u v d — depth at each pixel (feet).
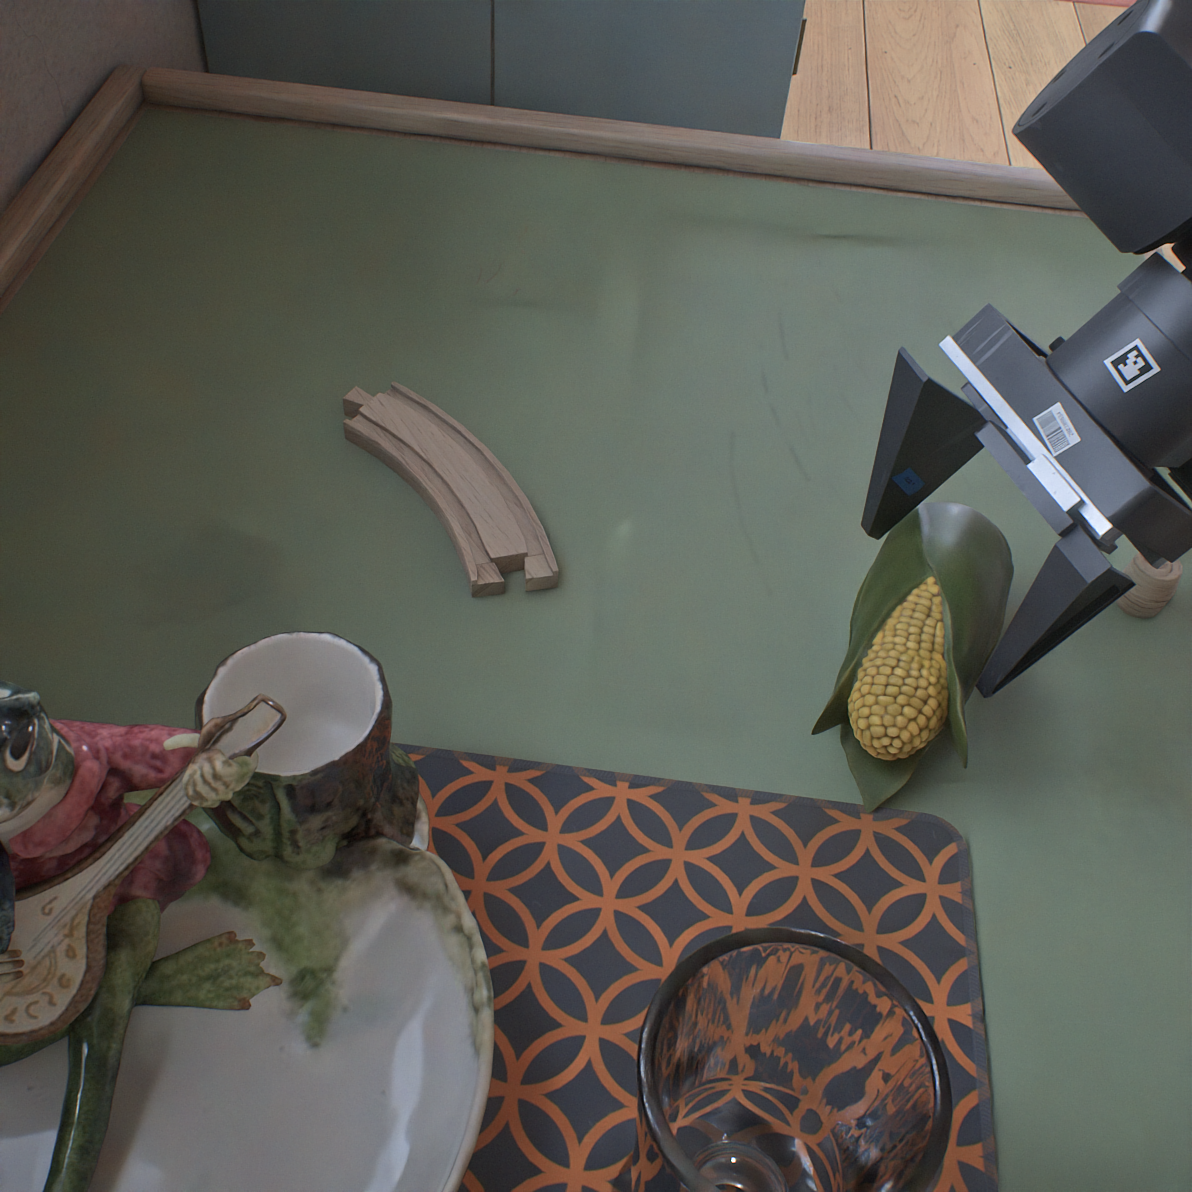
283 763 1.513
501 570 1.946
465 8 3.148
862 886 1.623
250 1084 1.380
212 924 1.426
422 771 1.698
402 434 2.089
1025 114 1.478
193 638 1.835
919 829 1.684
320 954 1.440
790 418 2.234
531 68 3.242
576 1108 1.419
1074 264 2.607
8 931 1.212
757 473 2.136
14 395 2.155
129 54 2.908
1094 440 1.449
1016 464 1.488
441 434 2.094
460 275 2.457
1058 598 1.485
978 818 1.711
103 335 2.274
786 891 1.612
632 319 2.397
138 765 1.256
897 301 2.485
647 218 2.627
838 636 1.909
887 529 1.862
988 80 7.068
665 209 2.653
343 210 2.580
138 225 2.504
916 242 2.626
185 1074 1.385
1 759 1.078
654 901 1.592
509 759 1.719
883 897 1.615
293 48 3.277
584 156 2.777
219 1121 1.353
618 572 1.969
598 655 1.858
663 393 2.259
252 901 1.432
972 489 2.141
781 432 2.208
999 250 2.625
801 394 2.280
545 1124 1.405
